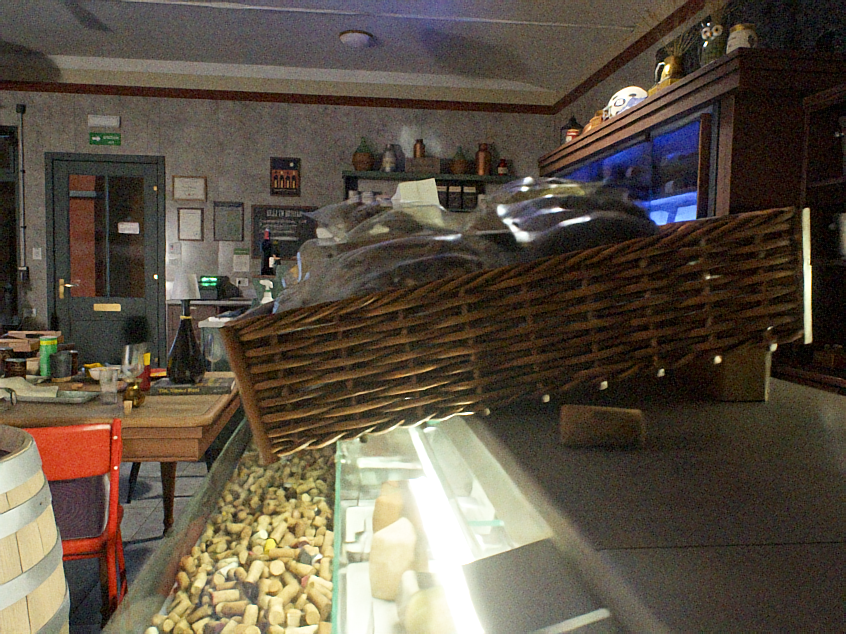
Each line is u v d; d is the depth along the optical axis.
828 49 3.221
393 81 7.285
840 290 2.860
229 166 7.157
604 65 5.955
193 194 7.125
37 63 6.882
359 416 0.474
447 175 7.135
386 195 7.126
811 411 0.527
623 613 0.230
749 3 3.872
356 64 7.019
